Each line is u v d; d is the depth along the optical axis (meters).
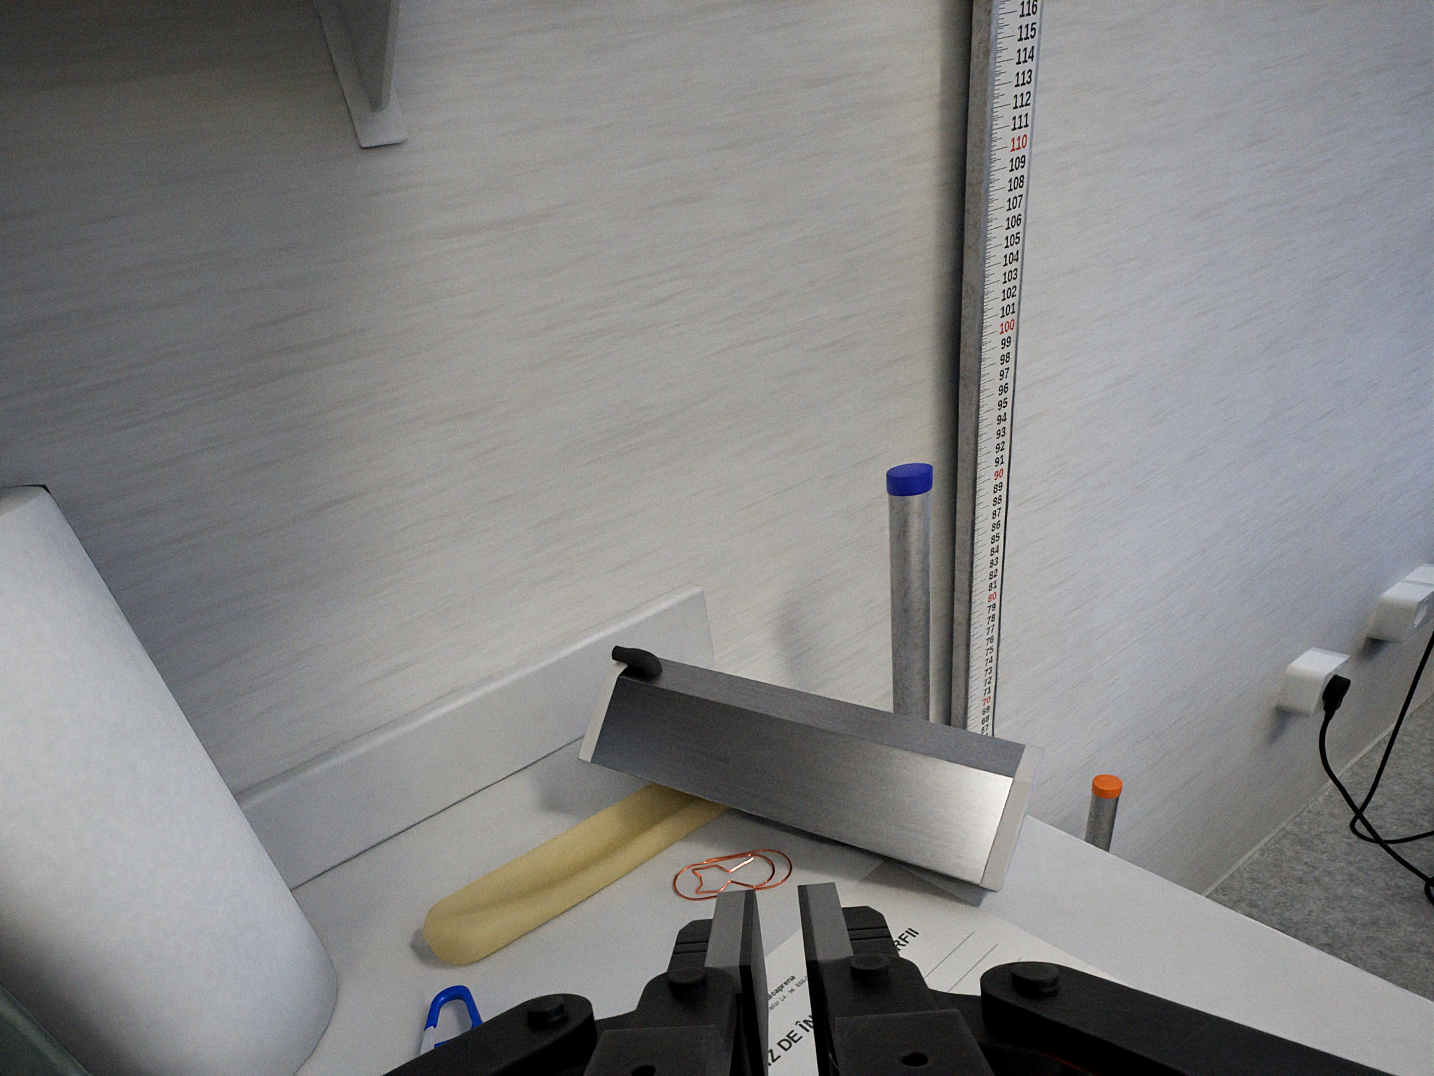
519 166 0.368
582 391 0.427
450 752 0.449
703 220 0.426
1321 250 0.770
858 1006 0.094
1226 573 0.937
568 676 0.472
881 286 0.506
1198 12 0.561
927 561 0.503
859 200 0.473
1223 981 0.277
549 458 0.432
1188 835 1.221
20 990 0.255
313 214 0.333
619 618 0.486
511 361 0.401
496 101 0.353
